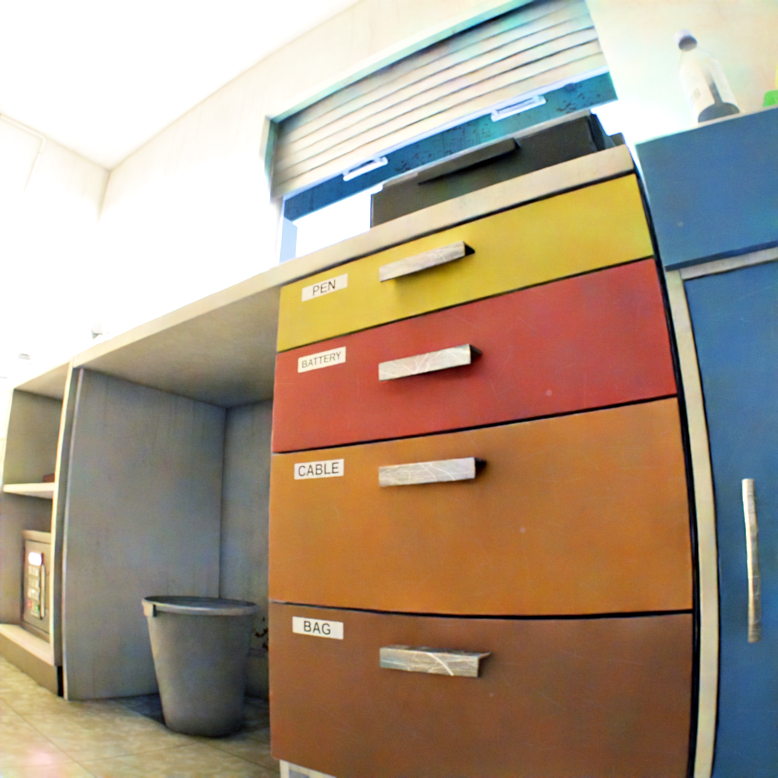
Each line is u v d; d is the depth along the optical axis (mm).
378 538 716
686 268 575
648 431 562
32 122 2477
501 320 696
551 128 767
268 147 2119
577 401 616
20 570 1531
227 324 1112
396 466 689
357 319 830
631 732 478
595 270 646
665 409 557
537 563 593
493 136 2712
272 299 1005
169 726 1048
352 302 844
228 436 1737
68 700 1111
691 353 552
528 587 591
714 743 432
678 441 541
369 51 1859
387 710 640
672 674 476
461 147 2810
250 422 1693
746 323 525
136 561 1394
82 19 1918
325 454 800
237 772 851
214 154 2263
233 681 1101
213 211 2131
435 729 598
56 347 2562
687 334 559
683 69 664
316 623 734
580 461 597
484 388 687
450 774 569
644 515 542
